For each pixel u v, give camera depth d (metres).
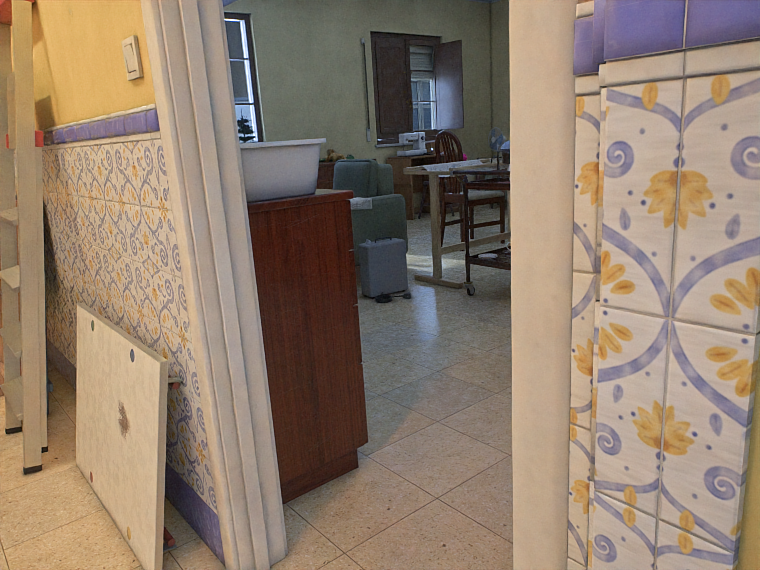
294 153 1.585
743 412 0.362
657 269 0.385
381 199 4.246
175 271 1.323
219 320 1.289
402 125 7.504
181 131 1.174
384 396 2.403
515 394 0.606
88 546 1.603
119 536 1.636
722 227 0.350
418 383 2.507
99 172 1.627
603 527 0.461
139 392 1.484
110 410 1.686
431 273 4.447
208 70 1.190
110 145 1.500
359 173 4.367
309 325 1.686
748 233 0.340
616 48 0.368
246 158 1.507
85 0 1.444
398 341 3.031
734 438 0.370
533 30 0.504
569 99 0.495
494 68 8.271
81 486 1.894
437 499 1.708
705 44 0.334
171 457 1.661
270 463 1.433
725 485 0.380
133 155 1.380
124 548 1.585
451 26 7.720
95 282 1.928
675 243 0.374
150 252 1.431
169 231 1.300
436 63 7.666
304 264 1.643
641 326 0.402
